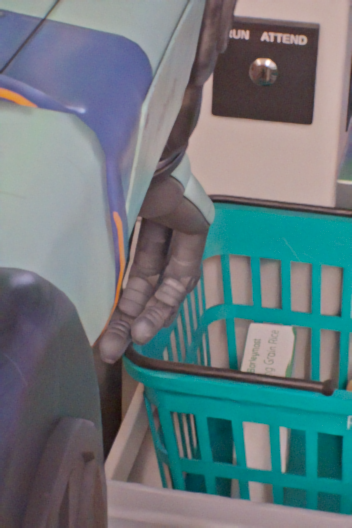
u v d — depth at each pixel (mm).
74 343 205
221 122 1467
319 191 1480
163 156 588
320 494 1437
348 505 1253
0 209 254
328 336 1554
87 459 210
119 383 2006
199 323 1451
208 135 1477
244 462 1250
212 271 1547
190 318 1417
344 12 1391
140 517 1021
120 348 732
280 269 1529
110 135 318
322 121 1445
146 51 376
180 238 717
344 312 1470
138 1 404
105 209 300
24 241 250
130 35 377
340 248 1449
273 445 1231
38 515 179
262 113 1441
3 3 380
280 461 1240
